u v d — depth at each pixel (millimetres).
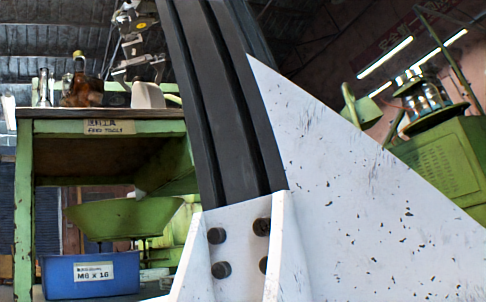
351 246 103
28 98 9385
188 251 156
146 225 1318
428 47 3988
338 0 4423
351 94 2249
